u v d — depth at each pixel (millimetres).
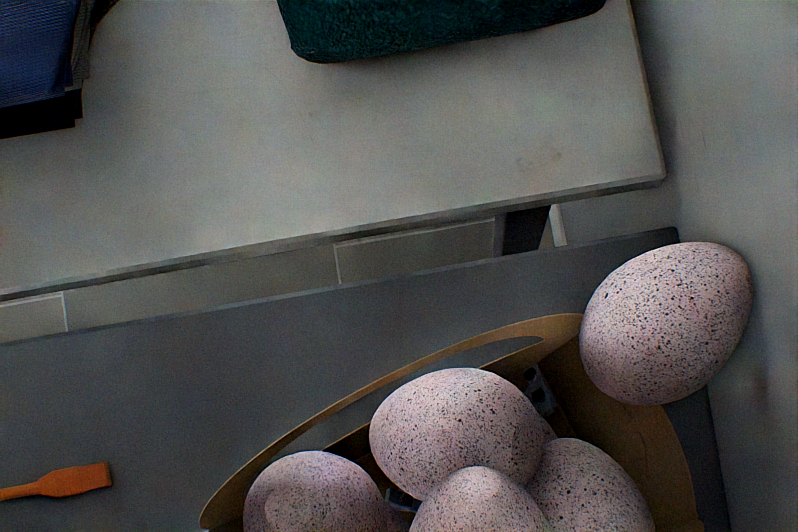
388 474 572
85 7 665
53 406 673
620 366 536
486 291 667
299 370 668
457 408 545
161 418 669
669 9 621
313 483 543
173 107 689
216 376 670
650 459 603
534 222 1004
